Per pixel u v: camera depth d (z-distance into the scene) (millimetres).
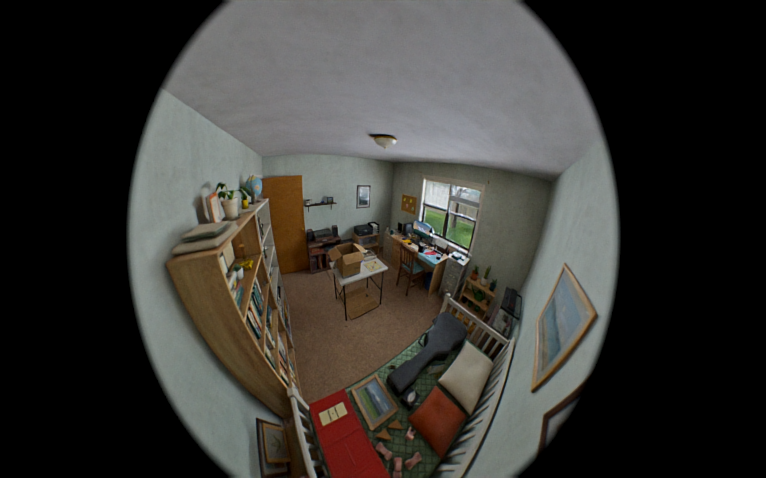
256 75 343
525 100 309
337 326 2101
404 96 659
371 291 2934
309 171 2933
